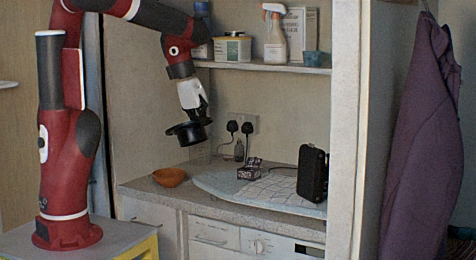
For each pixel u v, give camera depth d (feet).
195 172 6.910
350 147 4.115
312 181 5.089
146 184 6.422
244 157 7.620
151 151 6.850
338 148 4.175
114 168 6.336
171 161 7.205
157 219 6.221
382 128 4.383
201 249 6.075
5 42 6.543
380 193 4.564
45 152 4.600
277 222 5.205
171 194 6.055
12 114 6.732
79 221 4.764
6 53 6.570
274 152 7.376
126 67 6.297
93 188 6.361
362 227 4.278
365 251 4.443
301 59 6.321
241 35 6.963
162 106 6.921
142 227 5.204
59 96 4.538
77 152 4.625
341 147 4.158
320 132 6.924
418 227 4.318
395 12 4.380
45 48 4.408
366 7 3.866
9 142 6.902
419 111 4.244
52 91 4.499
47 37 4.385
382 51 4.178
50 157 4.594
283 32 6.399
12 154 6.914
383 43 4.181
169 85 6.983
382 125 4.373
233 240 5.768
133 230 5.126
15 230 5.054
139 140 6.641
